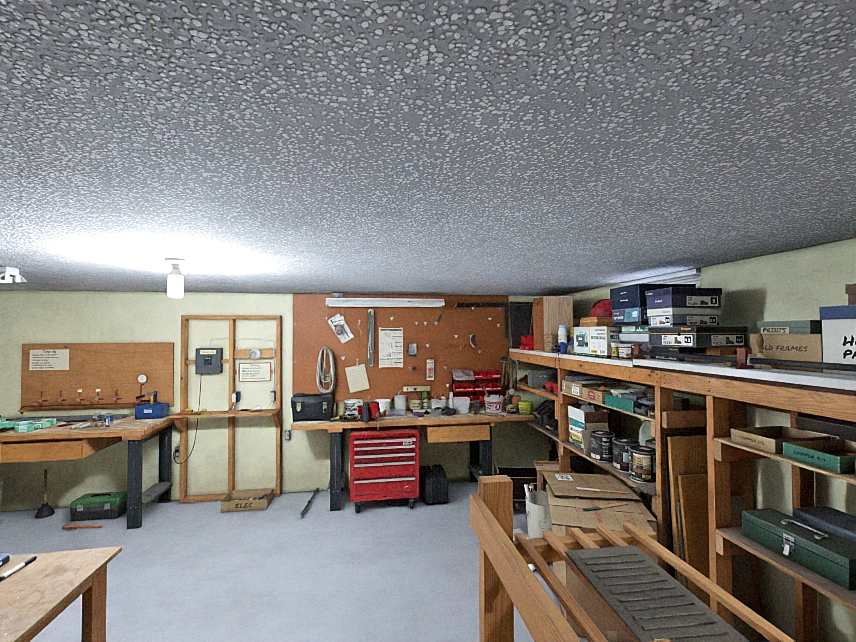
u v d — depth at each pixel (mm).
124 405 3955
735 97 730
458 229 1656
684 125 829
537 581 542
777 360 1634
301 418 3816
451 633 2224
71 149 923
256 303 4193
